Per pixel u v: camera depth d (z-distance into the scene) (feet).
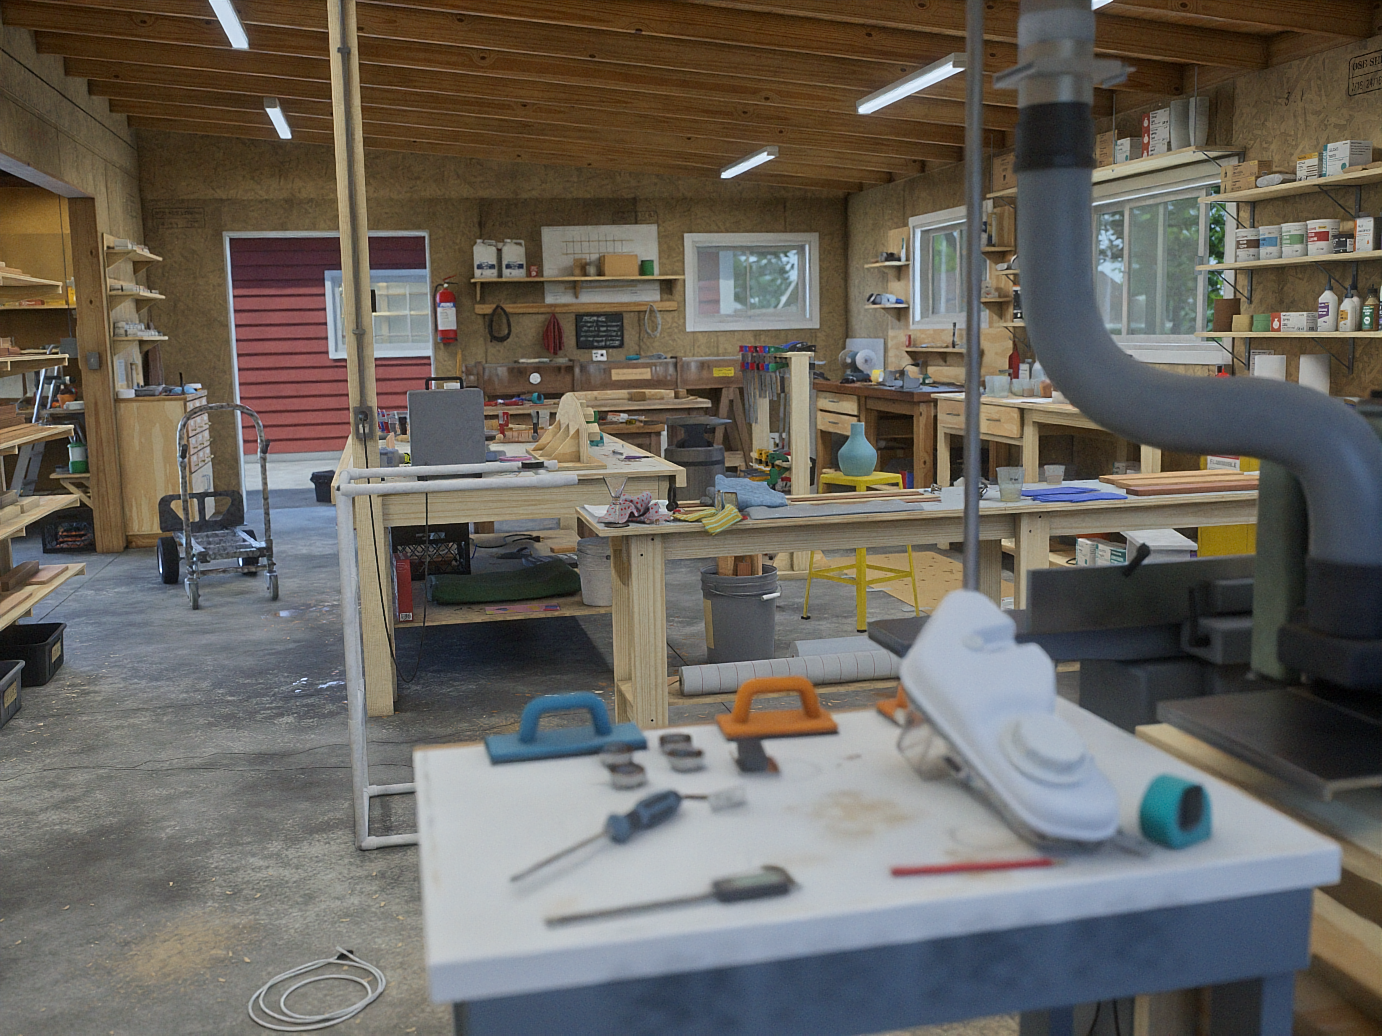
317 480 33.725
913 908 3.909
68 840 11.184
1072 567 6.861
